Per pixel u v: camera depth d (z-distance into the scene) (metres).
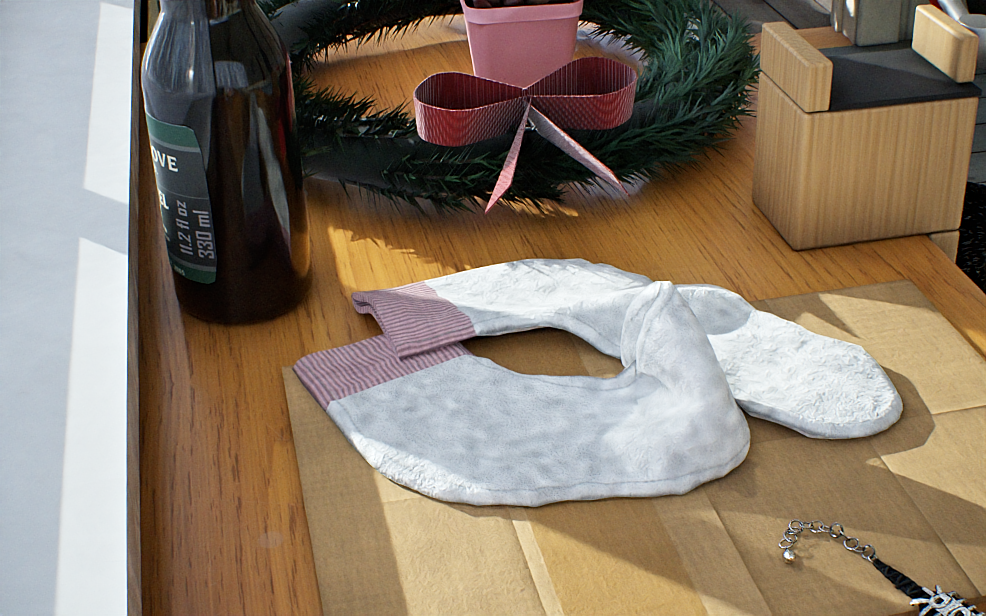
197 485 0.558
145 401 0.609
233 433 0.587
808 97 0.662
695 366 0.545
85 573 0.436
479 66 0.842
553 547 0.515
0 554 0.444
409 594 0.496
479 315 0.628
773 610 0.483
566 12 0.822
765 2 3.427
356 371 0.607
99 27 0.871
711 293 0.640
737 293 0.673
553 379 0.592
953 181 0.703
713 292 0.641
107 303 0.579
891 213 0.705
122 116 0.747
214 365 0.632
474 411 0.578
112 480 0.477
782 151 0.699
